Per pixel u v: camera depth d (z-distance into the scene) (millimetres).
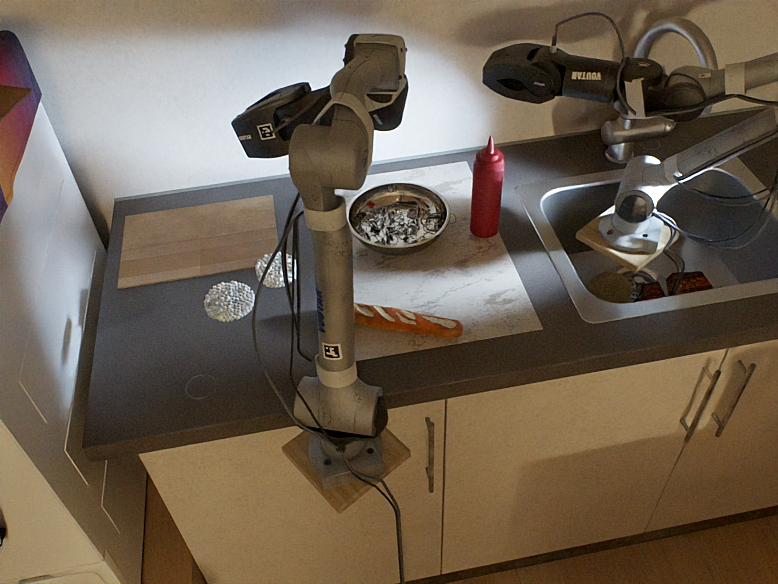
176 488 1215
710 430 1426
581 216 1518
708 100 1087
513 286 1265
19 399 947
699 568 1810
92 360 1265
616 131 1458
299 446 1033
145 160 1438
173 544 1416
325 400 918
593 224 1350
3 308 940
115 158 1423
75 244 1275
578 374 1171
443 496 1418
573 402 1260
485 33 1384
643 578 1798
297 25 1304
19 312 992
